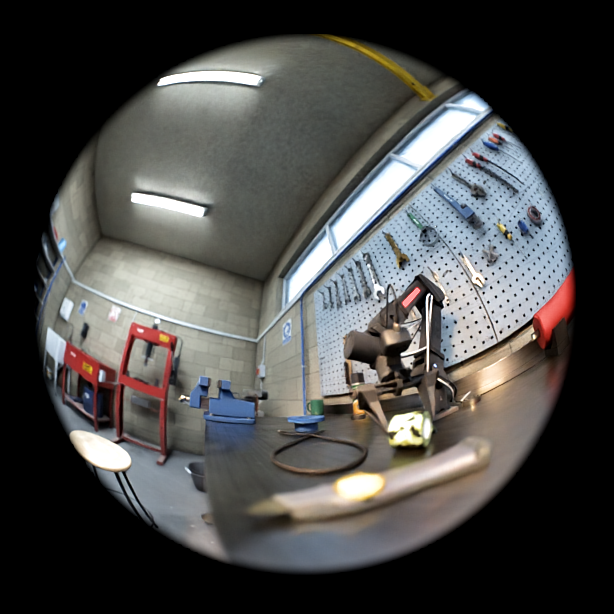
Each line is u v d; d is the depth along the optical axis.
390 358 0.257
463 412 0.178
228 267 3.028
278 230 2.429
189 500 0.349
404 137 0.832
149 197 1.399
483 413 0.116
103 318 1.262
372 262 0.893
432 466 0.058
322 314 1.214
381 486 0.060
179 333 2.066
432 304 0.374
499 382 0.198
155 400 1.386
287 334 1.709
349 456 0.171
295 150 1.403
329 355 1.021
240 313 2.828
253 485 0.090
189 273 2.596
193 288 2.526
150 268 2.144
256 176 1.659
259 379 2.189
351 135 1.202
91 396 0.497
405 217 0.719
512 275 0.233
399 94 0.513
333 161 1.529
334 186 1.666
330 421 0.554
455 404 0.265
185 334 2.118
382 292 0.754
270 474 0.121
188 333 2.154
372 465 0.125
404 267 0.692
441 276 0.515
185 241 2.353
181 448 1.225
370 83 0.484
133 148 0.607
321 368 1.052
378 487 0.058
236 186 1.736
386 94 0.579
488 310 0.319
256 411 1.189
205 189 1.671
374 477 0.073
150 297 1.978
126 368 1.141
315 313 1.303
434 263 0.552
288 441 0.283
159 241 2.206
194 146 1.089
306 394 1.144
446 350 0.438
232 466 0.127
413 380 0.232
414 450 0.129
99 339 1.102
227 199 1.878
